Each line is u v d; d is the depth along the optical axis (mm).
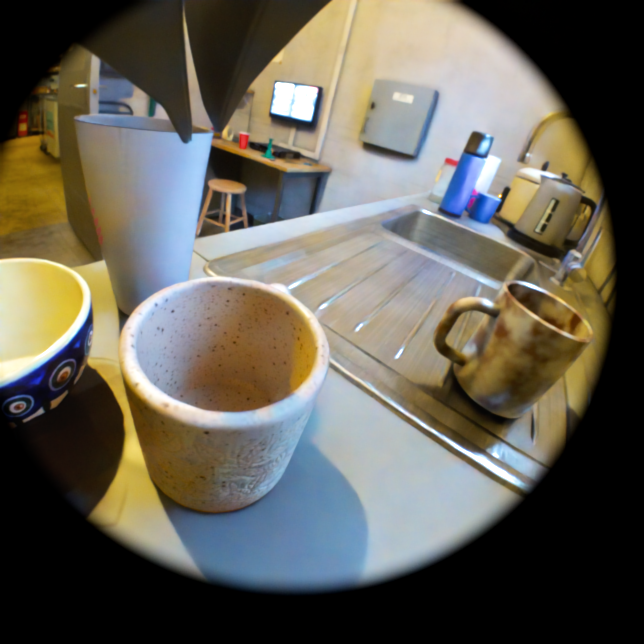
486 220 900
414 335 288
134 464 133
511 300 193
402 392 212
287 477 145
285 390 158
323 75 1867
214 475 96
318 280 347
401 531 129
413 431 186
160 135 146
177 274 216
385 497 144
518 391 193
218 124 89
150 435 92
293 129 2126
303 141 2128
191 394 170
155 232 181
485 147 747
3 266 148
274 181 2419
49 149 3398
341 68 1774
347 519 131
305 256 399
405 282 388
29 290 162
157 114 2189
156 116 2192
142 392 82
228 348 169
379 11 1504
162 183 164
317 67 1874
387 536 126
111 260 191
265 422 84
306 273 357
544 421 214
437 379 240
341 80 1802
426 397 212
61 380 118
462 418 199
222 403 169
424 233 854
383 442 175
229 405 169
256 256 354
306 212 2302
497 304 206
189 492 107
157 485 122
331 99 1867
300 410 93
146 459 113
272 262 353
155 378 137
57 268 157
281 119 2104
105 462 129
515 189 953
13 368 146
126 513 112
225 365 177
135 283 200
